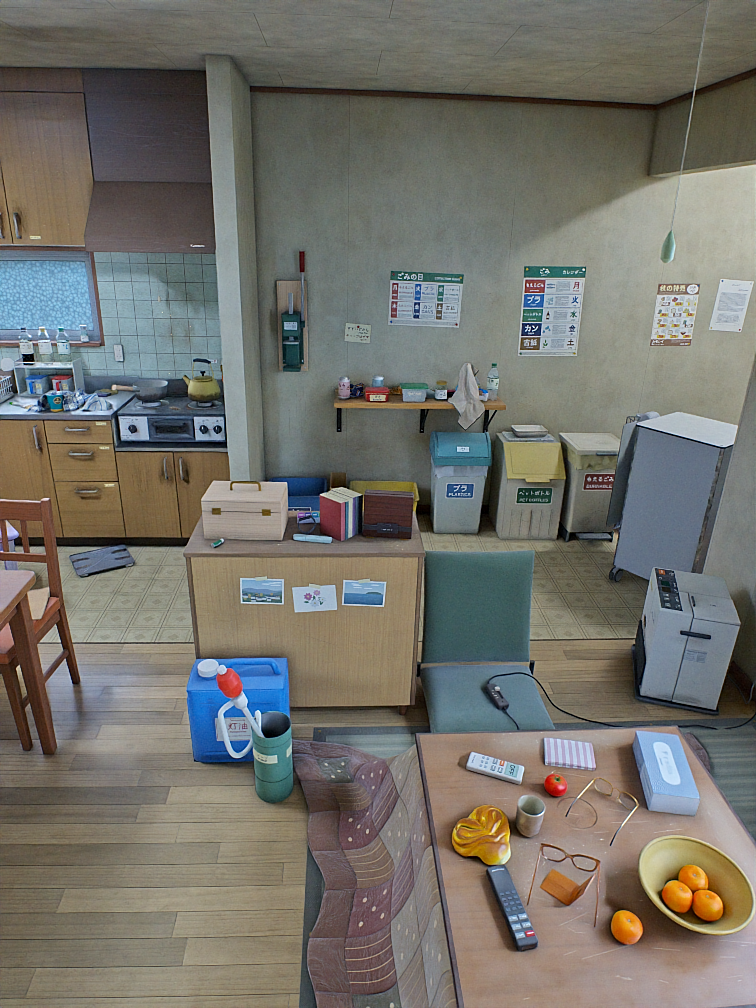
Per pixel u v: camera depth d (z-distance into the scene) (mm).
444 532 4061
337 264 3718
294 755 2300
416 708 2585
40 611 2355
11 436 3447
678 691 2601
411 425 4112
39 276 3719
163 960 1658
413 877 1664
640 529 3373
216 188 2919
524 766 1806
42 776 2205
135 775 2226
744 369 4081
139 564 3601
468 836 1549
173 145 3118
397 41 2462
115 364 3864
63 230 3237
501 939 1354
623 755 1852
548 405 4107
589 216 3686
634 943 1350
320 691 2447
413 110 3435
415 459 4201
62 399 3443
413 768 1841
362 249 3694
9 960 1638
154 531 3704
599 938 1359
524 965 1305
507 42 2425
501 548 3901
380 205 3609
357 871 1892
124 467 3548
